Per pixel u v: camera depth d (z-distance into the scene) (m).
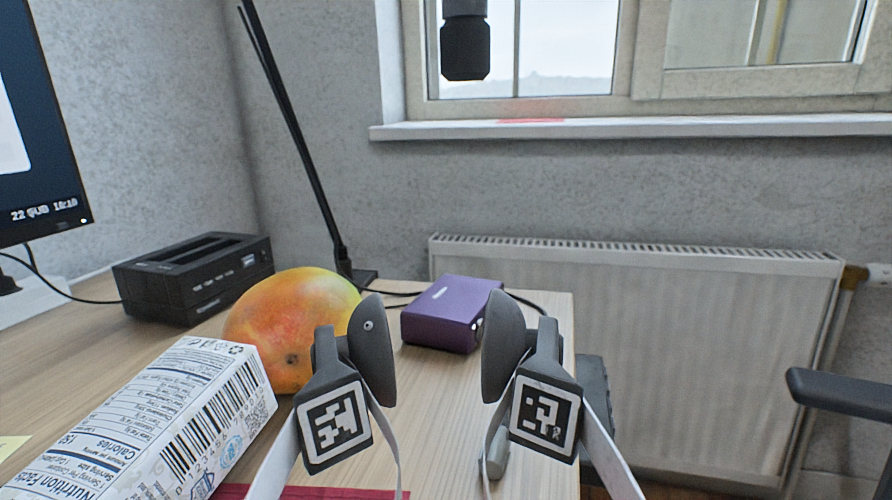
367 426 0.129
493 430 0.121
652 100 1.060
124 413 0.281
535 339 0.150
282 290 0.414
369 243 1.192
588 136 0.932
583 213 1.025
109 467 0.249
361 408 0.127
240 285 0.657
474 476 0.347
